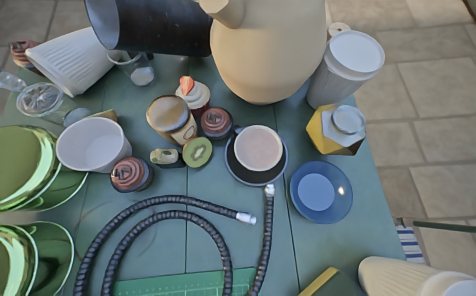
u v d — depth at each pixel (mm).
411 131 1210
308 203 339
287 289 303
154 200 330
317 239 326
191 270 311
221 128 340
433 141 1188
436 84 1322
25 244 264
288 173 363
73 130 325
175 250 320
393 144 1180
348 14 1533
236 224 333
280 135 388
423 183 1106
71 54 354
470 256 993
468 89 1308
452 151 1168
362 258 318
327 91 331
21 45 380
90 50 371
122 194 348
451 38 1448
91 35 375
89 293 301
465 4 1557
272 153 321
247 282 303
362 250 322
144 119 397
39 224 311
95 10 308
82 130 337
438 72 1353
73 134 328
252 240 325
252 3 216
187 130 323
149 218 321
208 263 314
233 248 321
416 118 1243
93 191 350
